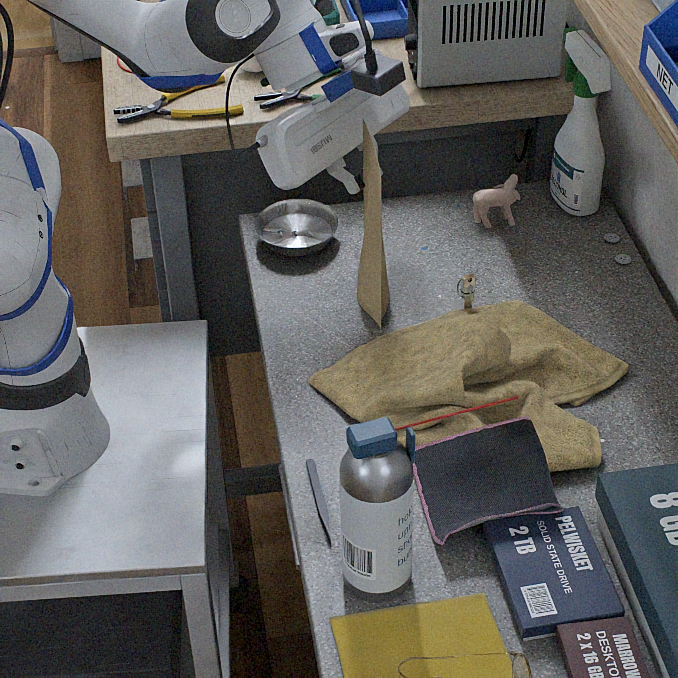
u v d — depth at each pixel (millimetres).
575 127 1684
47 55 3617
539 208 1763
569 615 1235
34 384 1531
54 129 3333
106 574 1508
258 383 2615
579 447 1397
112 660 1745
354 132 1561
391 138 1802
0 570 1508
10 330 1466
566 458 1388
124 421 1686
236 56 1448
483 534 1343
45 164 1465
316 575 1308
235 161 1833
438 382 1409
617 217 1744
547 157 1857
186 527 1551
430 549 1330
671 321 1585
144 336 1809
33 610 1809
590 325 1582
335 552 1329
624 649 1208
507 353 1458
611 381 1495
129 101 1756
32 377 1524
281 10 1487
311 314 1608
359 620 1262
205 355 1777
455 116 1754
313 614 1273
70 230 3010
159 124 1712
